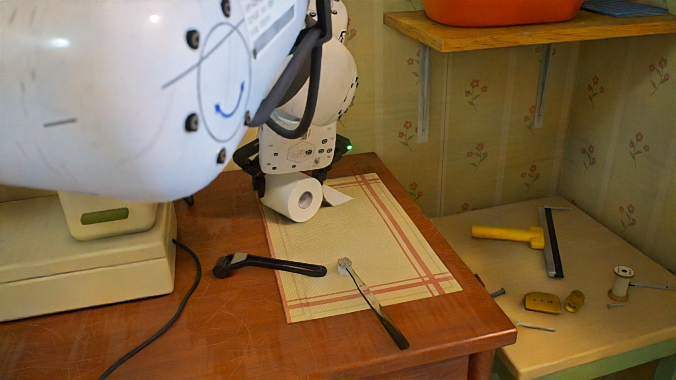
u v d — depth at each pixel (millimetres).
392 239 723
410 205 807
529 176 1125
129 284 604
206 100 165
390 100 972
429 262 671
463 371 581
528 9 731
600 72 976
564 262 880
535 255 901
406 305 599
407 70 954
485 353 577
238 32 182
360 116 971
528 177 1126
